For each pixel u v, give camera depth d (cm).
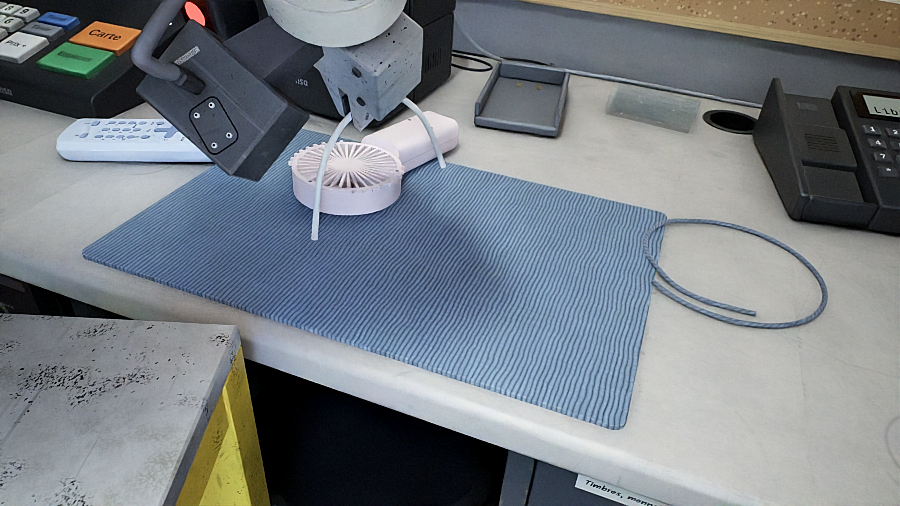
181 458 29.9
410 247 50.6
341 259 48.7
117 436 30.5
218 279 45.8
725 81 83.9
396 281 46.9
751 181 64.6
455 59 89.6
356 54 33.1
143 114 68.4
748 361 42.8
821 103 68.7
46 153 60.0
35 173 56.9
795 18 76.1
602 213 56.8
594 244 52.7
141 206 53.6
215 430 35.0
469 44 93.7
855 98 66.5
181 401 32.5
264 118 30.1
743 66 82.2
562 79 79.1
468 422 38.8
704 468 35.5
